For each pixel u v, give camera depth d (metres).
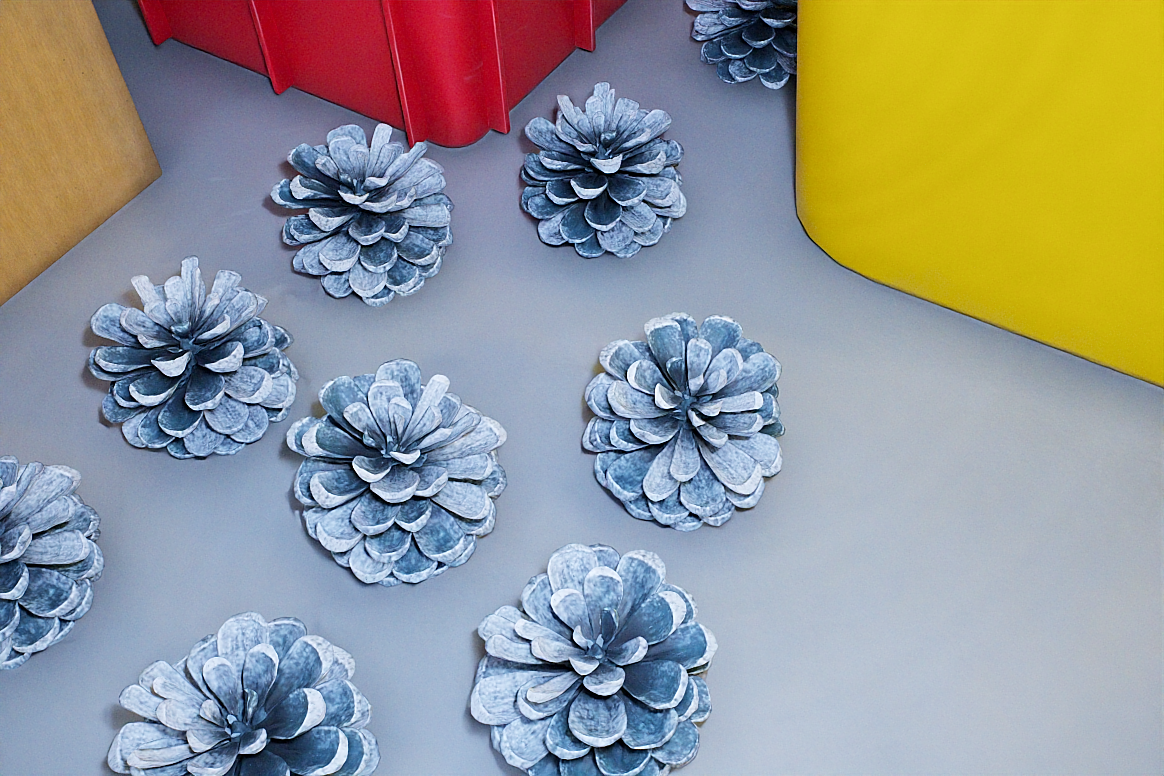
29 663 0.311
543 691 0.257
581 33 0.471
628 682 0.267
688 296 0.391
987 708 0.293
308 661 0.268
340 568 0.327
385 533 0.311
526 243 0.411
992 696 0.295
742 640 0.308
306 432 0.304
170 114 0.468
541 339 0.381
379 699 0.301
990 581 0.317
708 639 0.268
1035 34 0.288
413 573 0.314
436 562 0.314
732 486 0.307
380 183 0.371
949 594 0.315
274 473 0.349
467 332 0.384
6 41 0.361
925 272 0.371
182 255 0.413
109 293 0.402
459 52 0.408
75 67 0.388
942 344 0.373
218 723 0.258
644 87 0.468
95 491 0.347
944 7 0.296
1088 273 0.335
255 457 0.353
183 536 0.336
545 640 0.265
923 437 0.349
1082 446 0.345
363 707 0.281
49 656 0.312
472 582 0.322
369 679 0.305
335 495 0.294
